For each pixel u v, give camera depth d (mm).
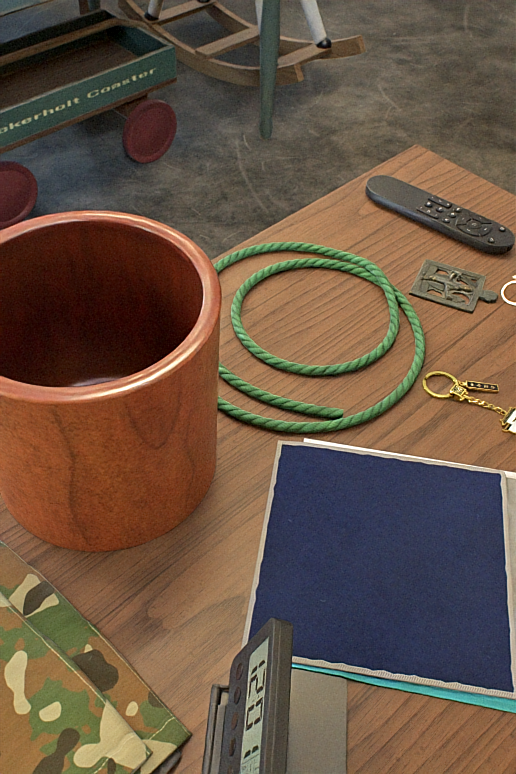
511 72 2925
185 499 590
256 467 645
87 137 2529
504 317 775
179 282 574
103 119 2605
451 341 750
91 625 545
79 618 547
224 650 542
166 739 493
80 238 578
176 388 489
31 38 2328
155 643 543
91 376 678
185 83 2783
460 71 2915
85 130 2556
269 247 822
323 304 778
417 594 570
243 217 2278
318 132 2599
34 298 596
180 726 502
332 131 2606
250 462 648
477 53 3017
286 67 2512
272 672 449
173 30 3053
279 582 572
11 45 2296
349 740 505
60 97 2124
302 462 644
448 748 504
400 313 774
